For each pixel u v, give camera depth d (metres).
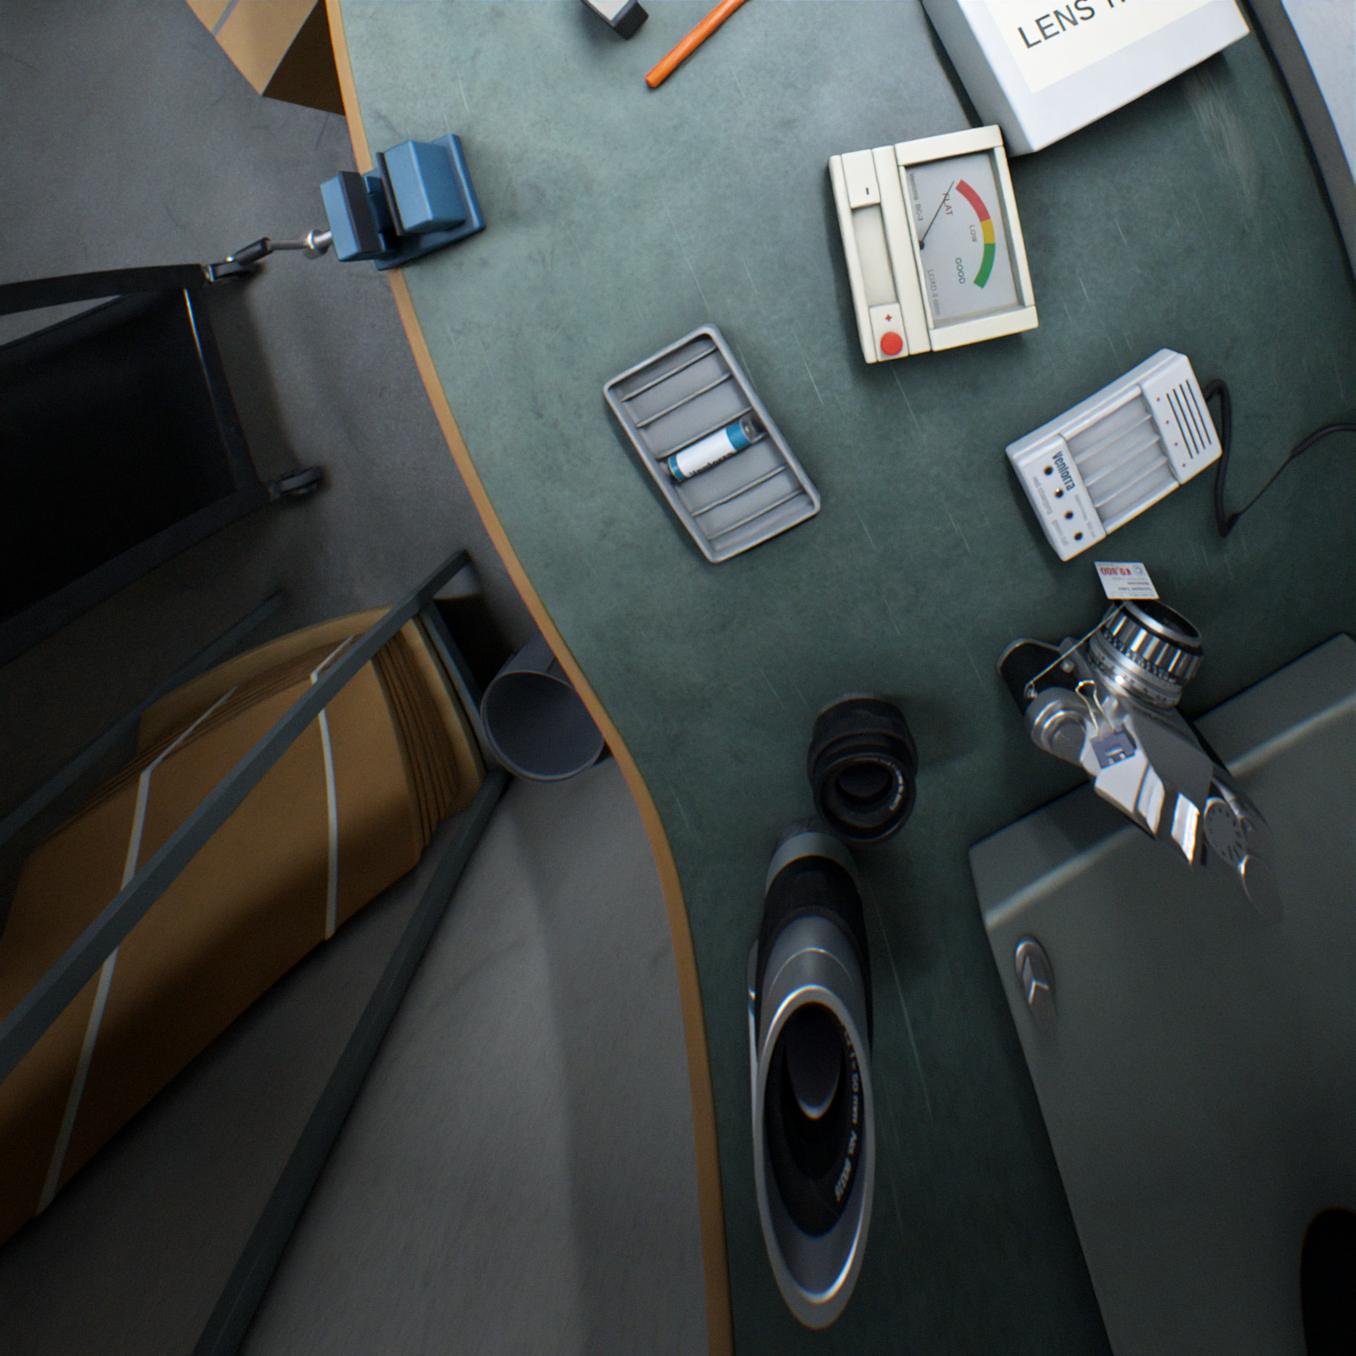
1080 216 0.348
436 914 0.666
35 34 1.304
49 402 0.934
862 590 0.309
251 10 0.979
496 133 0.361
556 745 0.805
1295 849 0.249
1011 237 0.314
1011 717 0.286
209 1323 0.539
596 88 0.365
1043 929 0.243
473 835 0.724
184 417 0.927
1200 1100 0.236
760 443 0.323
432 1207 0.524
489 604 1.040
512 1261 0.482
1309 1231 0.232
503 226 0.351
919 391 0.331
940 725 0.287
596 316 0.341
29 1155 0.683
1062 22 0.307
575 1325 0.451
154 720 0.811
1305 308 0.332
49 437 0.921
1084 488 0.294
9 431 0.925
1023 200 0.350
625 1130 0.486
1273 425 0.318
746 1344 0.248
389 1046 0.615
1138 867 0.247
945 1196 0.252
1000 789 0.276
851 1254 0.211
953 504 0.318
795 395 0.332
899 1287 0.249
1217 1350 0.229
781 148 0.358
